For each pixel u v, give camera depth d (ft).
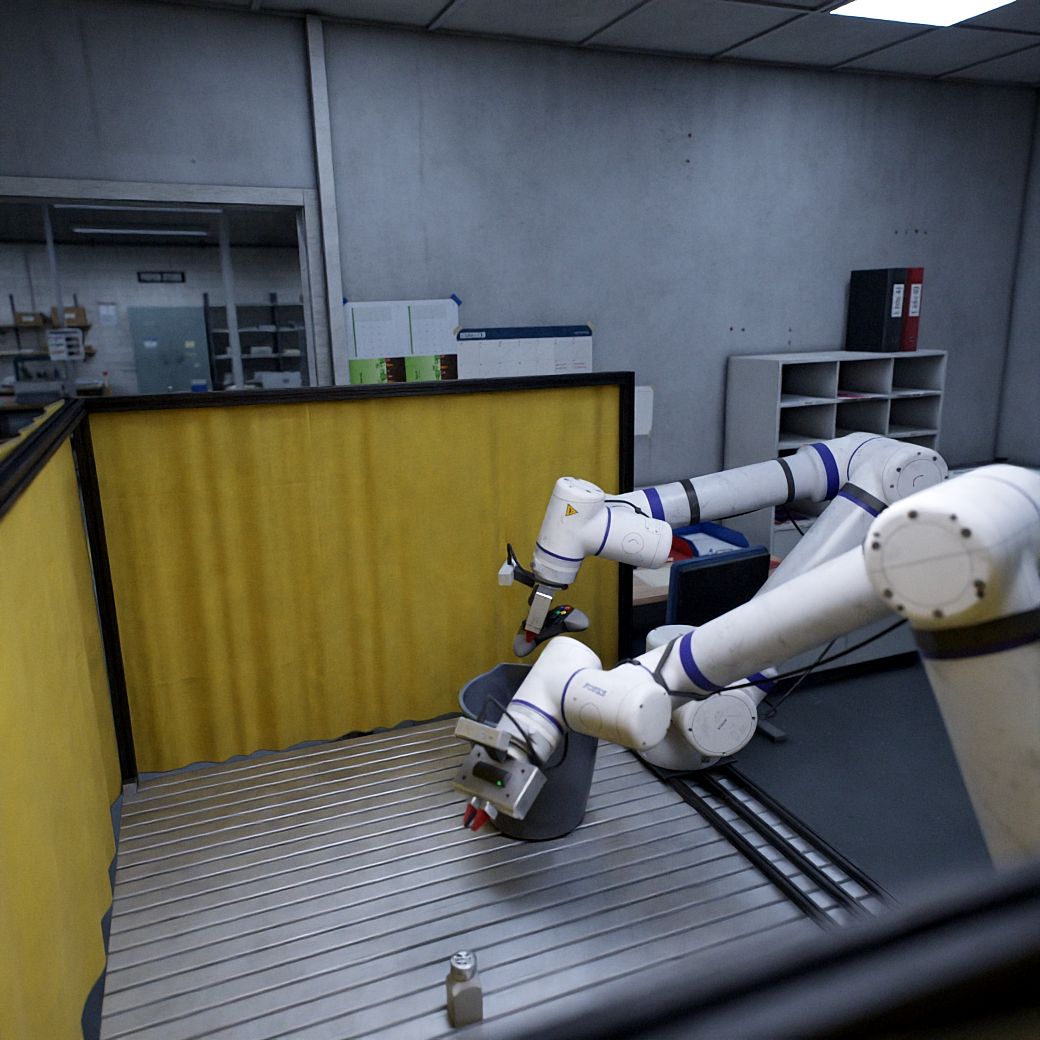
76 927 4.467
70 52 9.047
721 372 12.910
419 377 11.138
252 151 9.869
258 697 6.955
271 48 9.735
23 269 37.569
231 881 5.463
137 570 6.384
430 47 10.376
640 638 11.310
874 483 5.708
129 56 9.246
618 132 11.502
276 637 6.842
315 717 7.136
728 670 4.244
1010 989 0.806
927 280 14.049
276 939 4.955
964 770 3.050
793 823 5.840
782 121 12.418
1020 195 14.416
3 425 38.478
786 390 13.248
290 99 9.911
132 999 4.568
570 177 11.375
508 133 10.943
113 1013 4.494
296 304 40.621
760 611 4.064
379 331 10.824
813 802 10.334
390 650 7.227
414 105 10.439
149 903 5.288
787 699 12.991
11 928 3.244
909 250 13.780
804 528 12.598
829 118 12.707
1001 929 0.792
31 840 3.453
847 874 5.394
